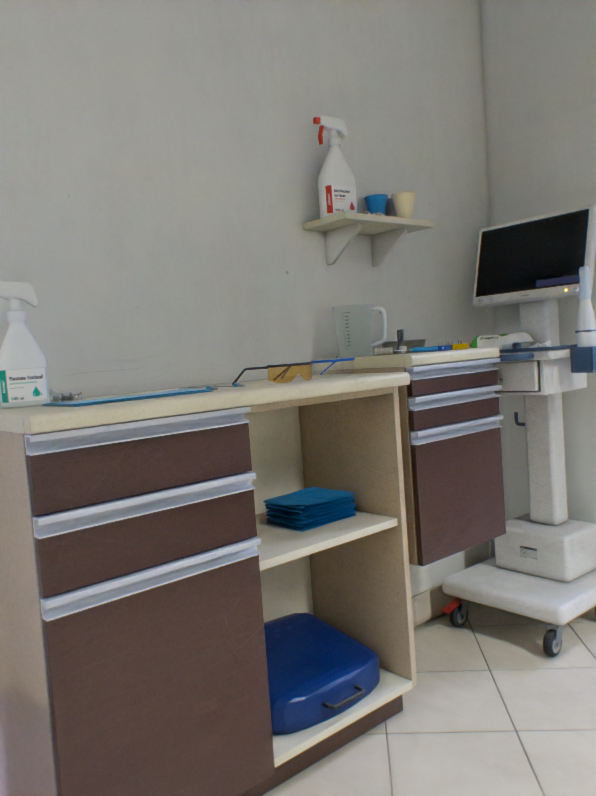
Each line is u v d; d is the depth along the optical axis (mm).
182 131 1666
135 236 1586
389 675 1716
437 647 2075
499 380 1992
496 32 2411
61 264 1475
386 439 1663
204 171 1707
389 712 1703
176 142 1655
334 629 1776
